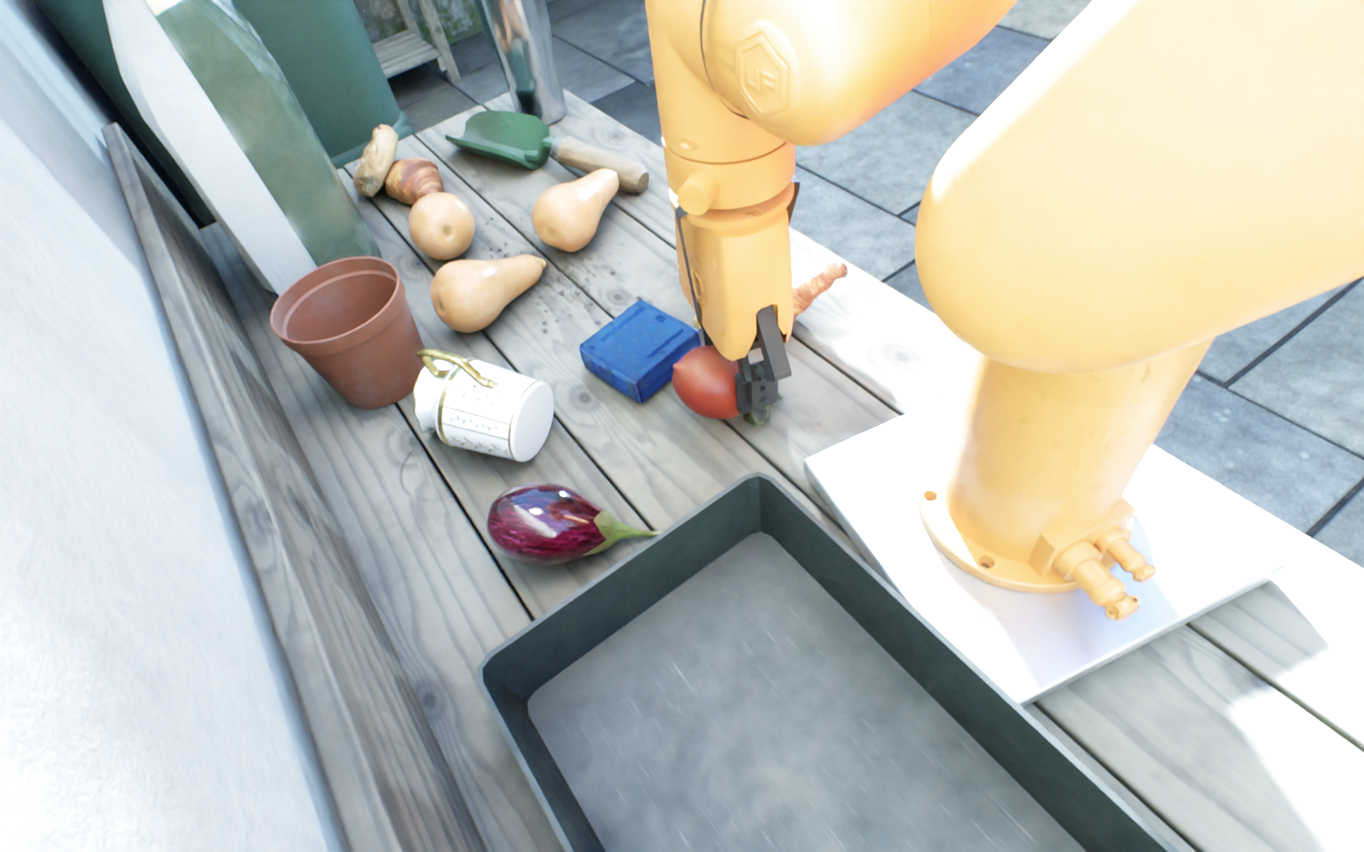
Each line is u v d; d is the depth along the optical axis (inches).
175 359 20.99
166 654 10.51
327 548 19.27
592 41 126.65
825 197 87.27
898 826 15.15
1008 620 16.99
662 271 28.48
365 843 11.43
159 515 13.24
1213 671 16.34
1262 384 61.11
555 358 26.16
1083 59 7.23
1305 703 15.70
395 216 34.07
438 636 19.70
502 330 27.61
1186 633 16.94
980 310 9.61
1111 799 13.21
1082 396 13.05
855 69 11.03
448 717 18.21
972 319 9.83
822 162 92.14
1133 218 7.51
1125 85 6.95
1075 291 8.49
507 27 33.50
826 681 17.26
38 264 15.36
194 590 12.69
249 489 16.67
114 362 16.01
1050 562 16.58
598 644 18.69
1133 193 7.37
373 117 42.38
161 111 23.28
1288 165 6.38
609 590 17.94
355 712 13.24
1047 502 15.52
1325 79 5.86
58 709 7.77
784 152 15.72
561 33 130.89
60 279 16.06
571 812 15.44
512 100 37.02
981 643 16.74
